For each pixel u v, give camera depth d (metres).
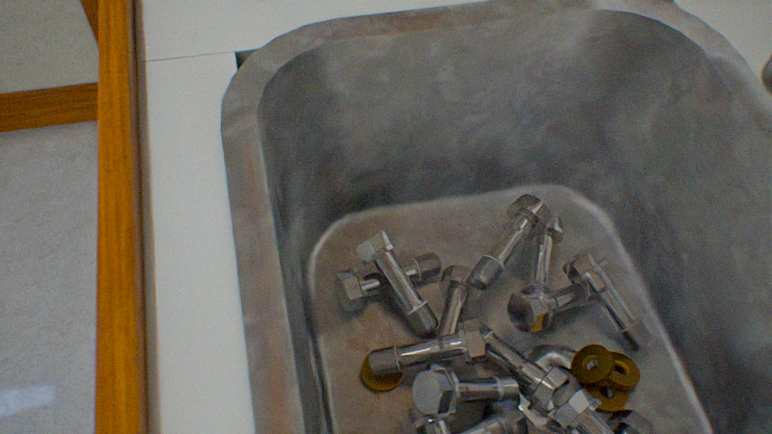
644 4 0.408
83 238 1.315
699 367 0.422
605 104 0.451
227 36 0.386
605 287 0.435
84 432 1.113
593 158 0.483
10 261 1.282
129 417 0.252
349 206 0.485
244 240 0.307
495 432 0.387
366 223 0.491
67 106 1.434
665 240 0.441
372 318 0.449
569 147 0.484
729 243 0.385
